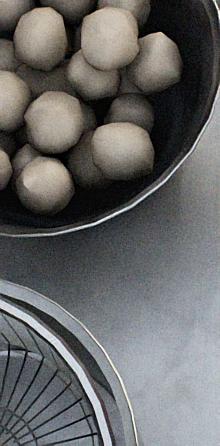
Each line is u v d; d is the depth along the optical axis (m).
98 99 0.582
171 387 0.546
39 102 0.534
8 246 0.582
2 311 0.420
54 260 0.576
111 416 0.543
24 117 0.537
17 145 0.567
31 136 0.537
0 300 0.419
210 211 0.572
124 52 0.518
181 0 0.552
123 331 0.558
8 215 0.576
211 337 0.551
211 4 0.528
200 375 0.546
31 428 0.547
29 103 0.546
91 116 0.565
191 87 0.560
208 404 0.540
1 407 0.538
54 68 0.557
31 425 0.547
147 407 0.544
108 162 0.525
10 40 0.579
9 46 0.574
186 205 0.575
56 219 0.576
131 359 0.553
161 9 0.572
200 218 0.572
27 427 0.536
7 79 0.541
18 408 0.551
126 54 0.519
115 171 0.528
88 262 0.573
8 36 0.611
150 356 0.552
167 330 0.555
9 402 0.539
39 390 0.553
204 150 0.584
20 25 0.550
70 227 0.503
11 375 0.557
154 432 0.540
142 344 0.555
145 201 0.579
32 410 0.550
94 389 0.412
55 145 0.532
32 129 0.535
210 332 0.552
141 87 0.545
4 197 0.586
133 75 0.544
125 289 0.565
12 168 0.551
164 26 0.577
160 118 0.588
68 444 0.542
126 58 0.521
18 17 0.564
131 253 0.571
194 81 0.555
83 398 0.522
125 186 0.579
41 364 0.532
